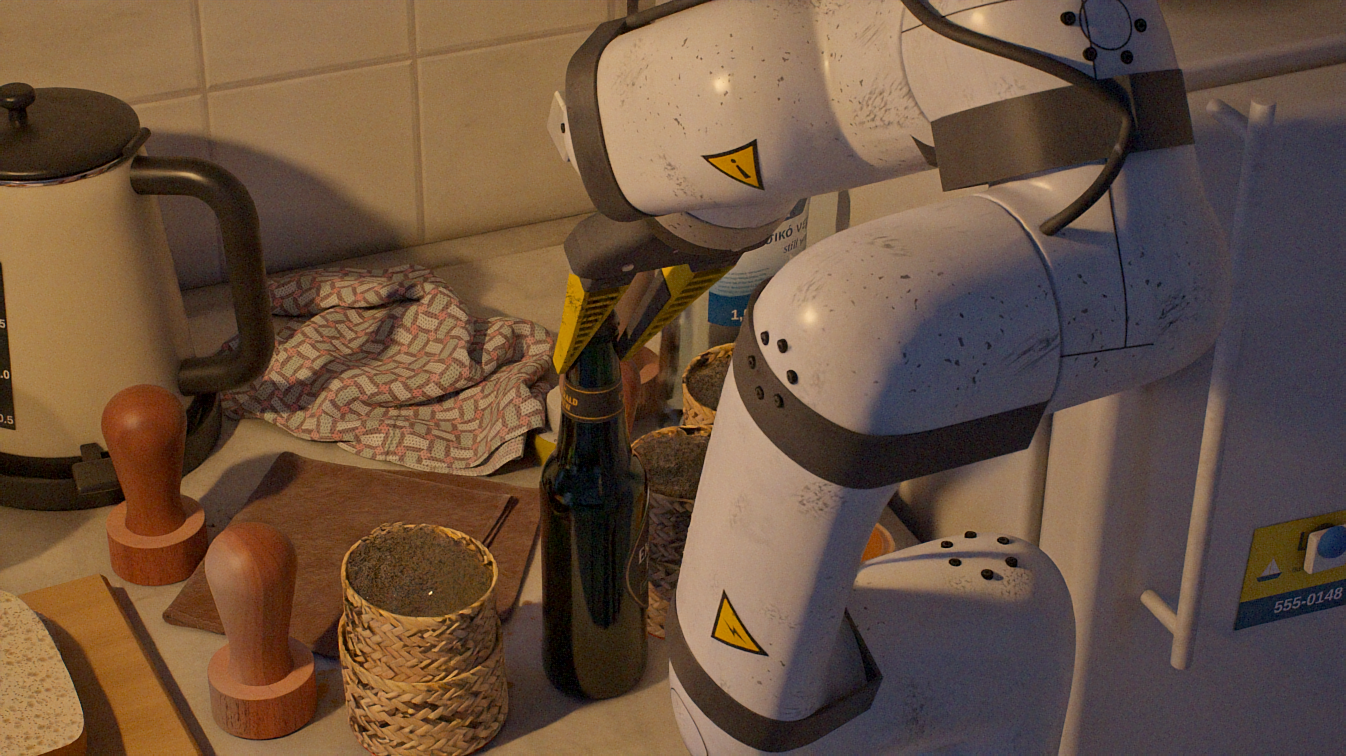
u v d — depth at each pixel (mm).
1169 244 843
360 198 1794
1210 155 1251
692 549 914
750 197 963
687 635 932
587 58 1023
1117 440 1324
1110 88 829
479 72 1782
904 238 820
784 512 844
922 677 965
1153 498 1357
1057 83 835
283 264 1795
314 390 1627
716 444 875
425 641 1296
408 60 1755
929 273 810
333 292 1718
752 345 832
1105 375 845
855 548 850
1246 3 1372
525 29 1780
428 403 1642
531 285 1785
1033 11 837
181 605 1444
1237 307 1249
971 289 812
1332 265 1324
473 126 1802
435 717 1321
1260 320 1323
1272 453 1378
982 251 820
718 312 1526
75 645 1394
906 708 963
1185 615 1351
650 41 977
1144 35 845
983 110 854
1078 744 1432
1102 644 1398
